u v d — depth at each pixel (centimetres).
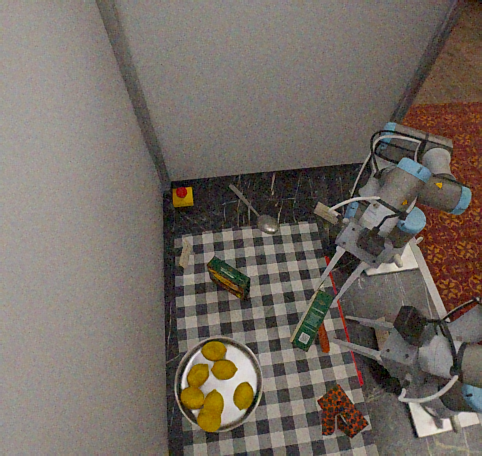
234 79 87.1
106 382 48.4
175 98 89.9
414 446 81.0
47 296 35.4
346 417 79.9
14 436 26.7
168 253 107.8
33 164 35.4
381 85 95.4
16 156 32.3
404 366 50.0
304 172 125.8
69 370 38.0
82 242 46.2
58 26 44.5
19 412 27.9
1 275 28.2
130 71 77.4
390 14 76.0
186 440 81.4
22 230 32.1
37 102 37.4
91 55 57.4
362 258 62.2
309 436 82.2
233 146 110.6
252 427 83.1
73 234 43.6
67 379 37.2
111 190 61.7
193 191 120.6
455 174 236.0
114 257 59.2
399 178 57.6
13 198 31.2
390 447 81.0
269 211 116.6
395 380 89.1
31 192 34.5
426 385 83.1
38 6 39.0
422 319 48.2
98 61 61.1
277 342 94.0
